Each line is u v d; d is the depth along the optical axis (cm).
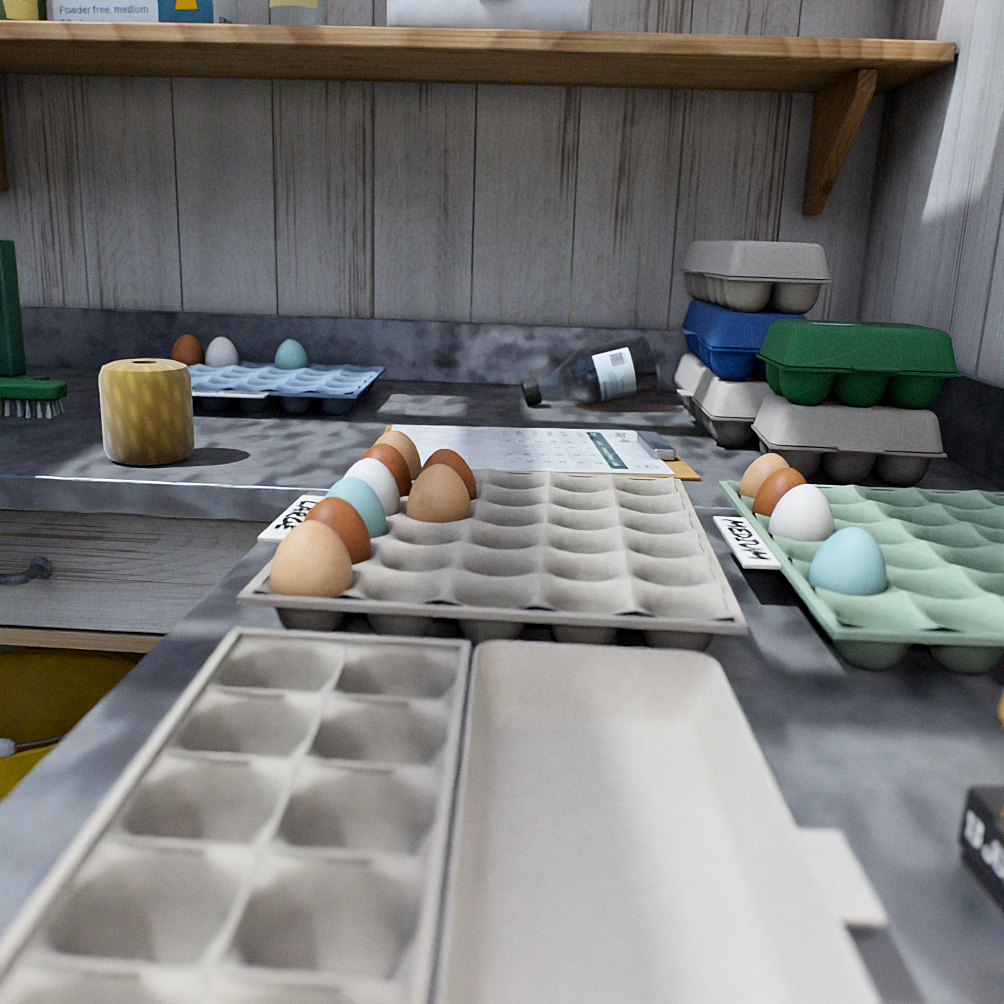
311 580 48.3
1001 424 88.6
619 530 60.6
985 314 96.7
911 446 84.8
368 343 140.9
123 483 80.8
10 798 35.2
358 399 122.4
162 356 143.2
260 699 36.8
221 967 23.0
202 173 137.6
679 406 127.6
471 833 30.4
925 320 112.0
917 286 114.9
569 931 29.0
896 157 123.9
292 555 48.4
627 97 131.7
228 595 55.8
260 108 134.8
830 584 52.0
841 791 37.6
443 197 136.4
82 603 87.6
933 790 37.8
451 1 108.7
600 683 41.7
